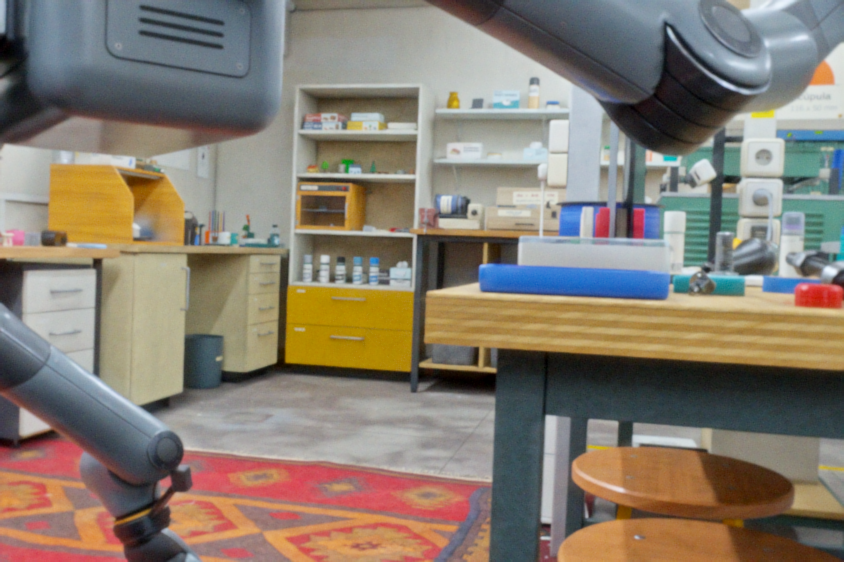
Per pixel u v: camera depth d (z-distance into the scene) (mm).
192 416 3729
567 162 2120
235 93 572
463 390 4710
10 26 565
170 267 3784
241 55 572
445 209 4712
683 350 609
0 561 1974
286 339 5046
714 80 518
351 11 5299
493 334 641
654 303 614
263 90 584
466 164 5023
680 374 662
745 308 599
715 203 1844
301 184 5059
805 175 2125
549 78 5019
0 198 3599
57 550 2054
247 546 2137
